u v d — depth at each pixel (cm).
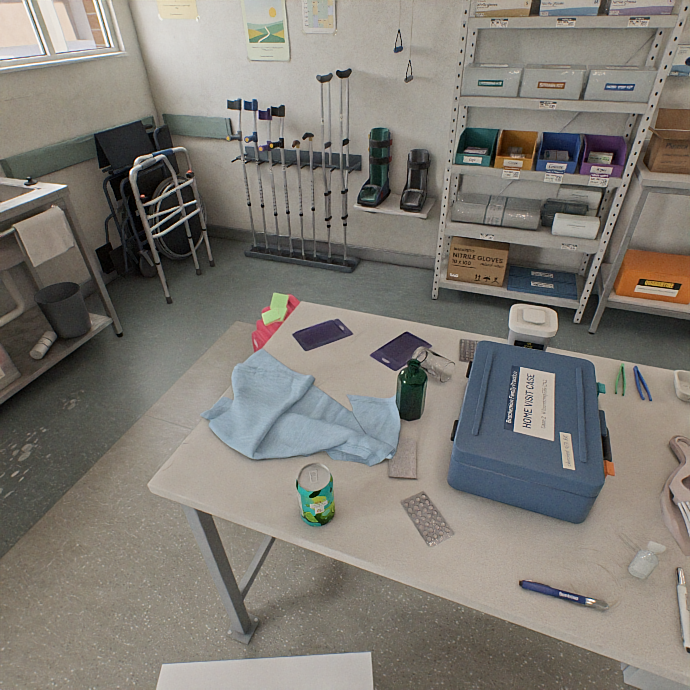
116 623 145.3
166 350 259.2
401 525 84.5
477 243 274.0
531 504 84.4
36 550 165.4
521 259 303.4
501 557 79.3
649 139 240.5
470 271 281.0
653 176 210.5
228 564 120.2
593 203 256.8
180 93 320.0
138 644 140.4
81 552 164.4
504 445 83.4
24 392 233.4
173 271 335.6
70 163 277.8
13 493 185.0
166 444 203.9
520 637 139.8
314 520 82.6
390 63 263.2
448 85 259.4
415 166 278.2
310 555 161.8
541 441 84.0
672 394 110.5
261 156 324.4
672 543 80.7
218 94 310.7
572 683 130.2
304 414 107.3
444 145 278.8
